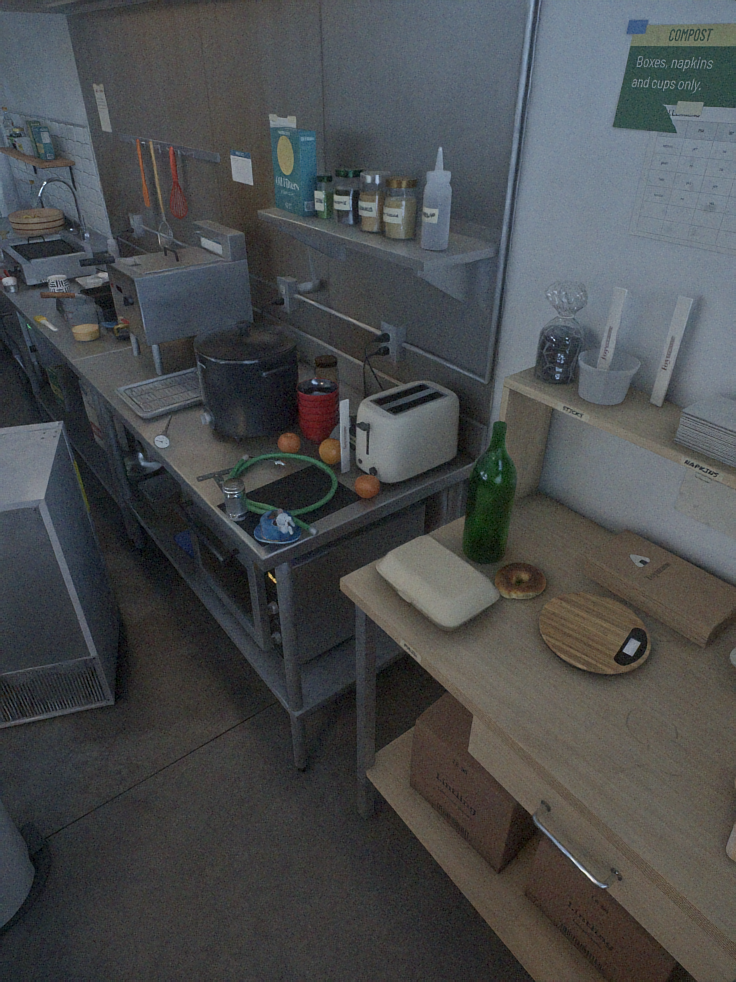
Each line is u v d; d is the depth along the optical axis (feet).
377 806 6.053
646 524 4.565
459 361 5.510
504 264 4.764
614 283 4.129
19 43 12.372
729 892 2.717
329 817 5.964
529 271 4.629
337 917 5.265
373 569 4.450
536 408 4.721
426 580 3.977
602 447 4.643
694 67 3.343
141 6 7.897
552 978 4.247
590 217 4.106
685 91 3.415
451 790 4.835
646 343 4.093
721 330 3.694
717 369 3.789
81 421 11.028
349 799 6.110
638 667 3.730
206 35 6.946
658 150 3.626
